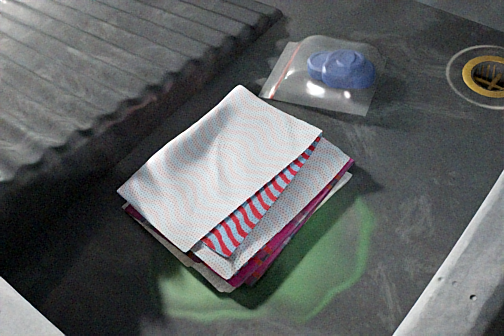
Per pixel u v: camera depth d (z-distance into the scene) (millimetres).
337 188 559
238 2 756
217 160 579
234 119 604
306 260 520
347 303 488
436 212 530
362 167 574
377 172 568
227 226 531
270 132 590
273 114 595
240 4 752
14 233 551
